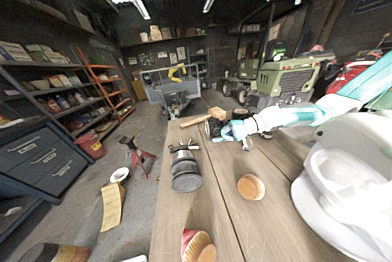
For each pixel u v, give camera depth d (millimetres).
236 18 4003
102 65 2405
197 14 3783
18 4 1260
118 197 534
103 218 480
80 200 1091
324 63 2128
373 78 280
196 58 4650
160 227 235
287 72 1750
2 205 909
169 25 3853
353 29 1944
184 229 216
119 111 2936
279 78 1784
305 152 362
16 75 1274
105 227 453
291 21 2987
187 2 3556
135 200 554
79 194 1155
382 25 1644
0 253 769
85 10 2576
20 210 845
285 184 280
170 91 2037
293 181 284
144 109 3697
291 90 2007
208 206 262
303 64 1718
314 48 2105
